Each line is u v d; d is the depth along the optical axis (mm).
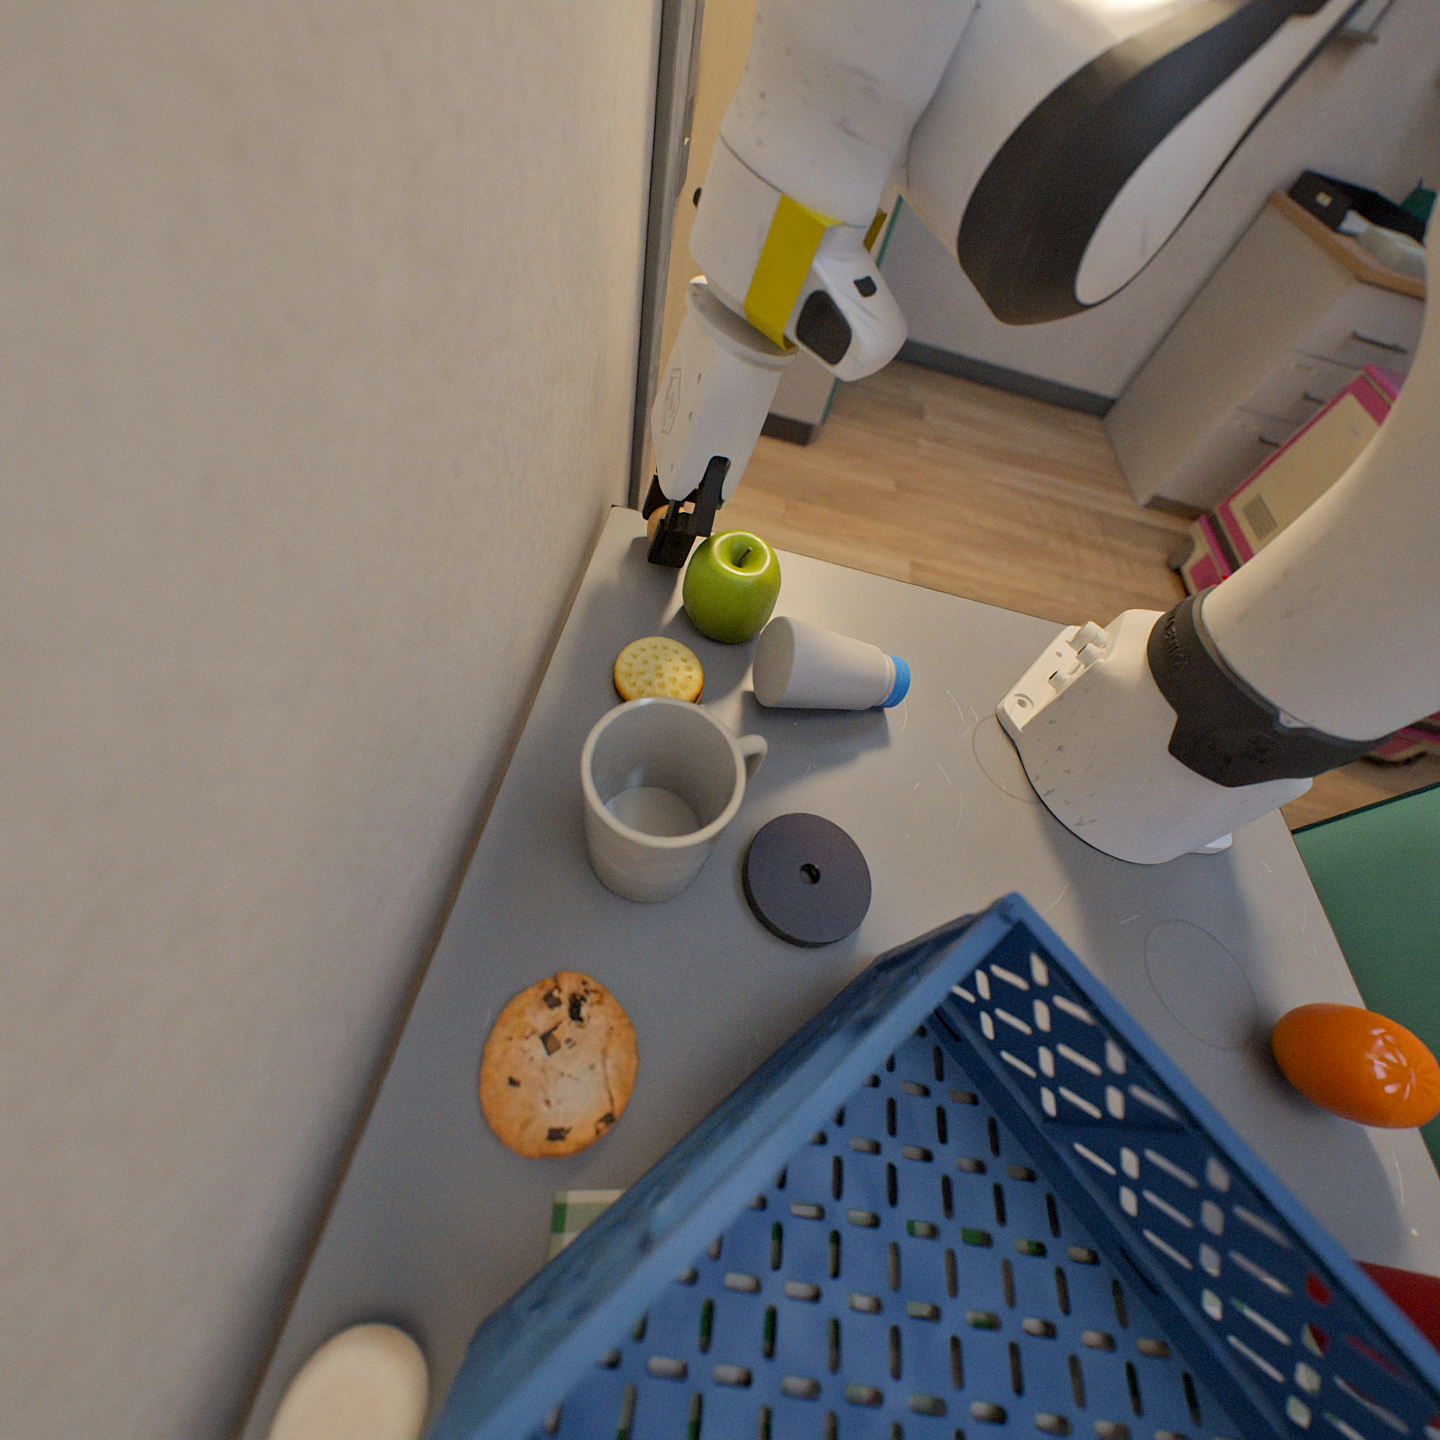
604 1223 236
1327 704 281
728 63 645
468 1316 231
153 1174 146
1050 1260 266
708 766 312
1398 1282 259
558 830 342
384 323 160
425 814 268
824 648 371
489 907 313
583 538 463
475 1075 273
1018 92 231
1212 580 1732
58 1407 132
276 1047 188
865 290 289
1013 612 522
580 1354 140
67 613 96
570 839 341
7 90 75
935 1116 289
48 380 86
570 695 393
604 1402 219
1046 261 247
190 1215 164
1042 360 2327
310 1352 219
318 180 127
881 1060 187
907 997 199
